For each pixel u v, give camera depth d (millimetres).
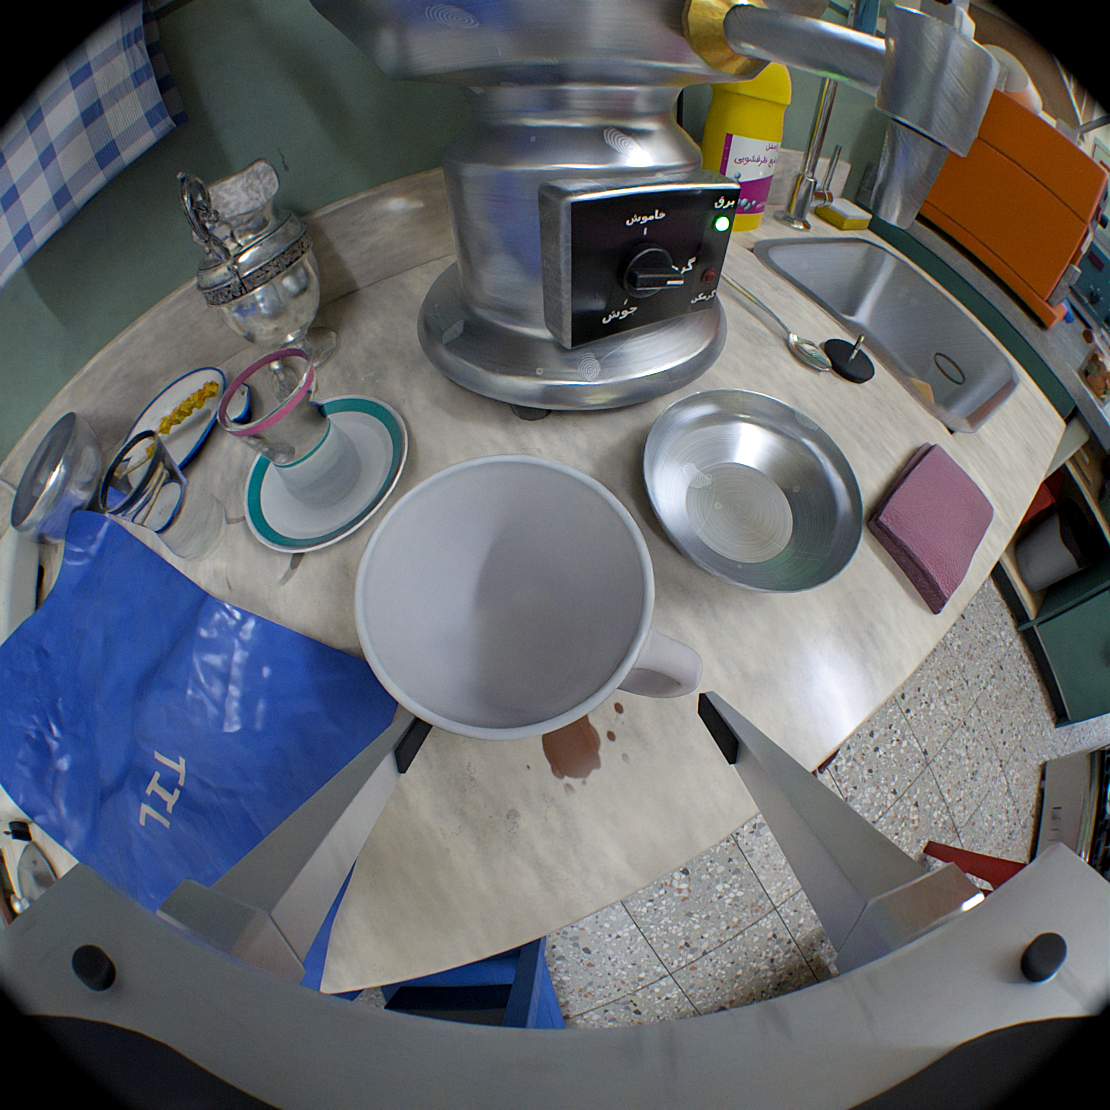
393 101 196
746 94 213
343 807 74
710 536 215
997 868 472
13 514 159
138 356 233
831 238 386
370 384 272
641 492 231
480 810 170
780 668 192
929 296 376
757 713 184
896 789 854
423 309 255
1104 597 579
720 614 204
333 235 268
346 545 222
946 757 868
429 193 277
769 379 268
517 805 171
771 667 192
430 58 79
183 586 209
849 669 189
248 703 179
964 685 948
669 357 225
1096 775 479
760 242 358
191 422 271
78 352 190
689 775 174
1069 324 357
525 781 175
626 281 170
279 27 82
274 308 213
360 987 128
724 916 767
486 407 258
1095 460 660
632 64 81
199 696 169
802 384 268
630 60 78
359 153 226
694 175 146
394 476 217
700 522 218
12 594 159
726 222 163
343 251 286
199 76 82
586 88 106
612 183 136
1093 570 683
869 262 420
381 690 186
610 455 241
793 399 261
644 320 208
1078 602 700
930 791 835
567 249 153
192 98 96
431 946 141
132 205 136
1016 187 189
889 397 268
